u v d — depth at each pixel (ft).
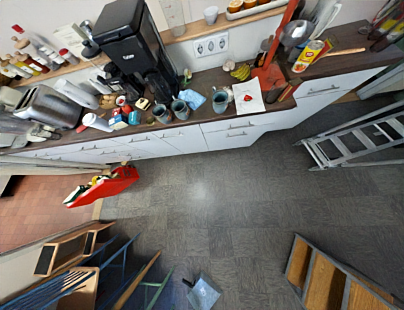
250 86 1.792
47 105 1.857
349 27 1.848
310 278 2.425
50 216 5.001
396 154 3.483
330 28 1.915
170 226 3.971
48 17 1.546
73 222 4.702
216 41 1.682
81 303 2.431
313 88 2.009
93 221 4.452
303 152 3.986
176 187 4.400
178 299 3.279
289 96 1.552
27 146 2.351
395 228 2.963
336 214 3.270
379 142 3.670
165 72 1.727
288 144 4.171
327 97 2.311
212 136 2.625
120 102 2.120
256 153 4.275
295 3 1.084
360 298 1.745
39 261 2.917
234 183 4.061
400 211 3.051
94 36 0.942
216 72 2.062
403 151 3.476
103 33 0.929
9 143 2.375
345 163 2.904
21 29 1.509
